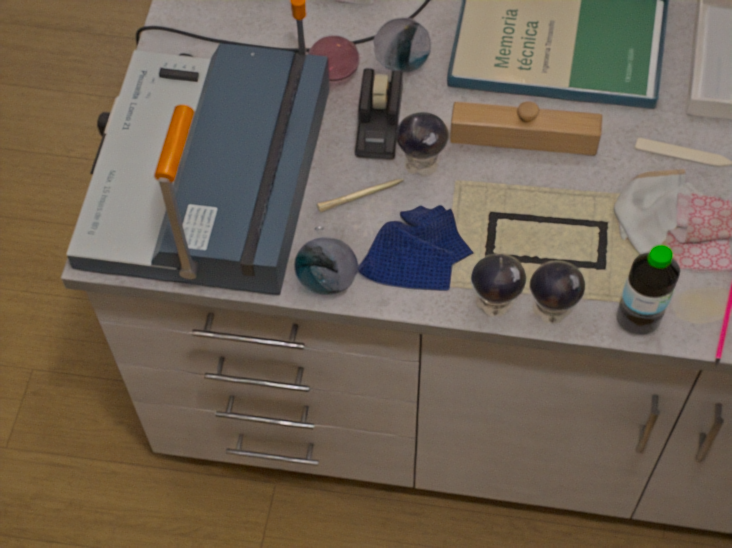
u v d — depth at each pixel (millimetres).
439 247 2129
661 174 2172
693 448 2404
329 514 2860
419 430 2519
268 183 2084
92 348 3052
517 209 2165
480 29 2331
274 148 2117
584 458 2519
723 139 2230
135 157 2157
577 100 2266
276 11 2367
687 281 2102
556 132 2170
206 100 2153
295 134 2124
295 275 2110
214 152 2105
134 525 2851
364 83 2218
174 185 2109
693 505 2643
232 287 2087
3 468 2915
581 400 2298
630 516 2750
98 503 2875
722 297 2088
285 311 2098
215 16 2362
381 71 2303
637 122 2248
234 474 2904
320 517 2857
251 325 2230
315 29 2347
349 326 2181
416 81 2292
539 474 2623
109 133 2180
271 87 2165
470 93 2279
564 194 2178
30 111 3370
